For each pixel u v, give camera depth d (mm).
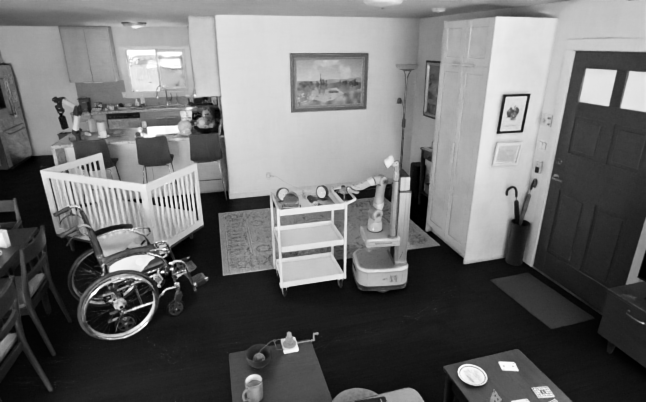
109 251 3300
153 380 2667
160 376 2701
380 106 6021
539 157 3839
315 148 5961
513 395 2028
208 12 4626
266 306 3447
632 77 2928
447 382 2221
